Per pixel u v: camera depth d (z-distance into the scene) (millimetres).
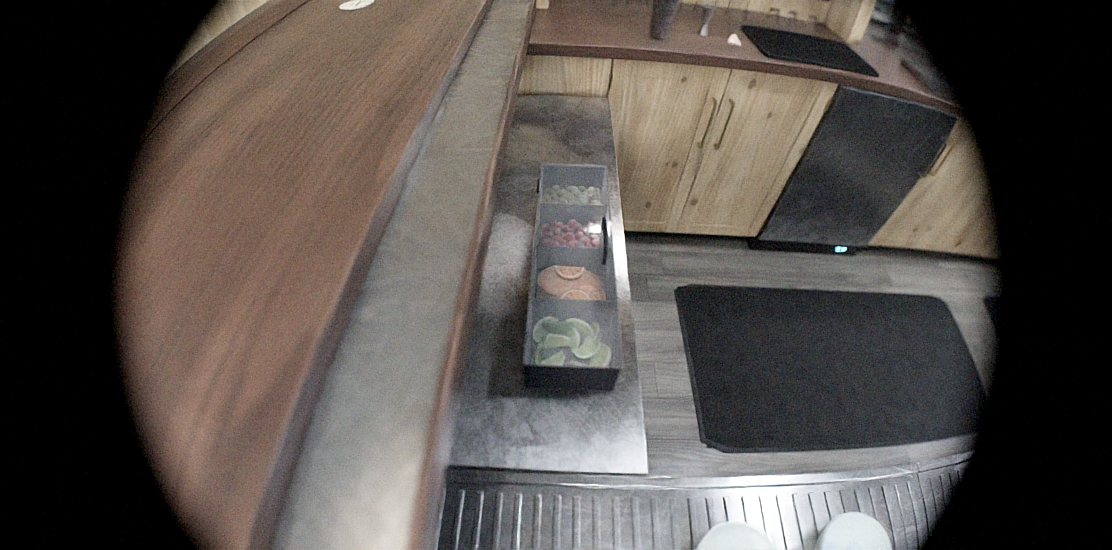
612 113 1350
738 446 1314
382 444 309
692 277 1778
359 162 494
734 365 1506
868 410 1389
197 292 361
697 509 538
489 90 676
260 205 442
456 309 377
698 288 1735
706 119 1350
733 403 1411
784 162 1473
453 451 573
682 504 542
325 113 574
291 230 416
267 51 757
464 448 577
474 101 650
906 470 554
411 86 626
